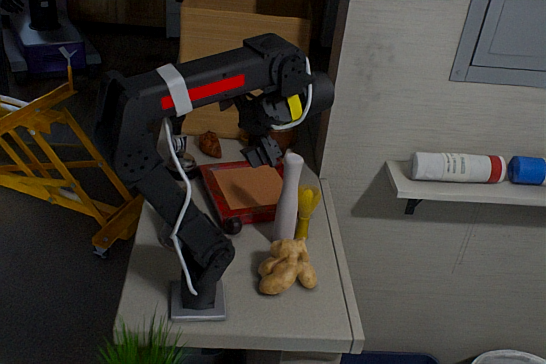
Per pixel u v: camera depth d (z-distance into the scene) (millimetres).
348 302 1048
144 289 1029
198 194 1290
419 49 1226
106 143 746
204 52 1388
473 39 1214
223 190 1266
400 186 1281
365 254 1531
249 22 1347
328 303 1041
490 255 1547
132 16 4558
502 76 1262
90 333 2109
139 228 1171
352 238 1500
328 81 886
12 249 2446
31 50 3630
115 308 2221
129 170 745
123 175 744
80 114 3502
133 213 2563
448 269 1569
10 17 4006
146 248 1122
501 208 1462
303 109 876
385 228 1485
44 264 2388
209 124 1492
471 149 1365
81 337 2090
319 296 1054
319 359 1062
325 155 1361
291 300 1039
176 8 4483
